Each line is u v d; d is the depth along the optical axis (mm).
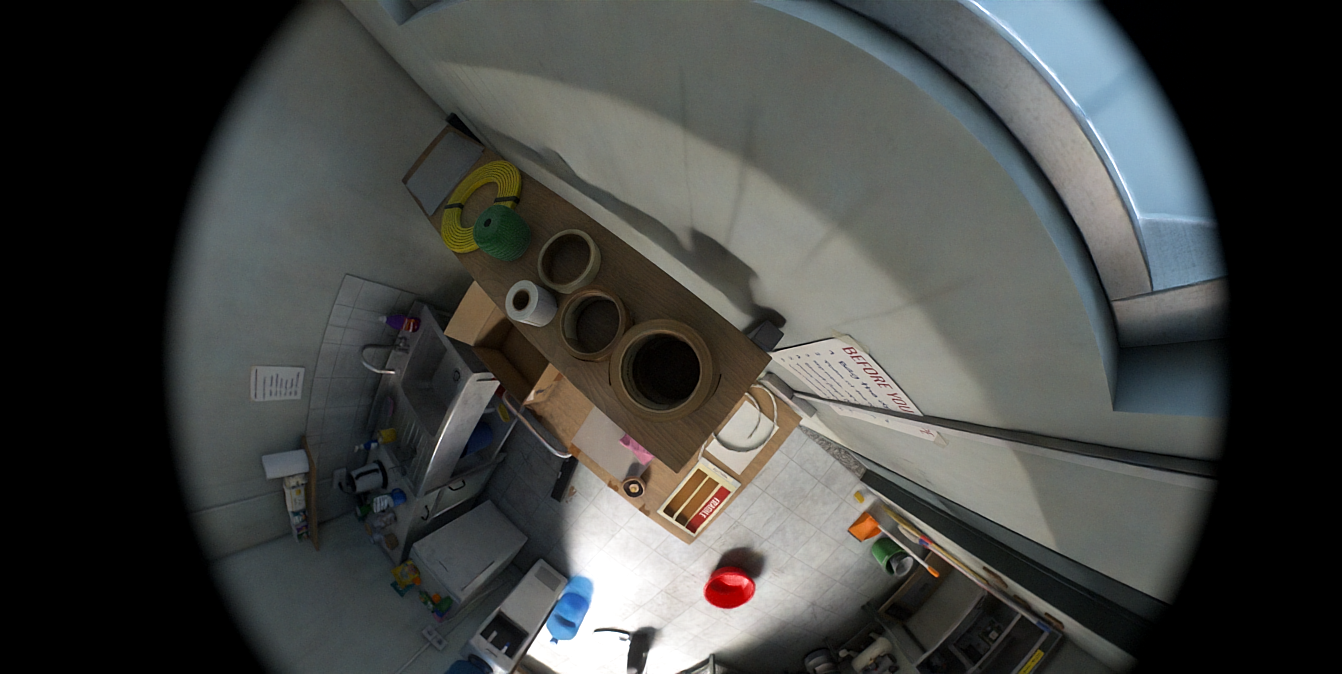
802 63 66
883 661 1063
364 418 796
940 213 81
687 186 213
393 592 677
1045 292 57
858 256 148
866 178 97
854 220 126
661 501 933
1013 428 123
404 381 914
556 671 1561
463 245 341
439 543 1009
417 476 871
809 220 153
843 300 202
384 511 834
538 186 359
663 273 348
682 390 339
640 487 911
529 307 297
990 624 708
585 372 341
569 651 1589
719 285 402
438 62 174
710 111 119
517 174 348
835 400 457
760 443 943
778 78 78
